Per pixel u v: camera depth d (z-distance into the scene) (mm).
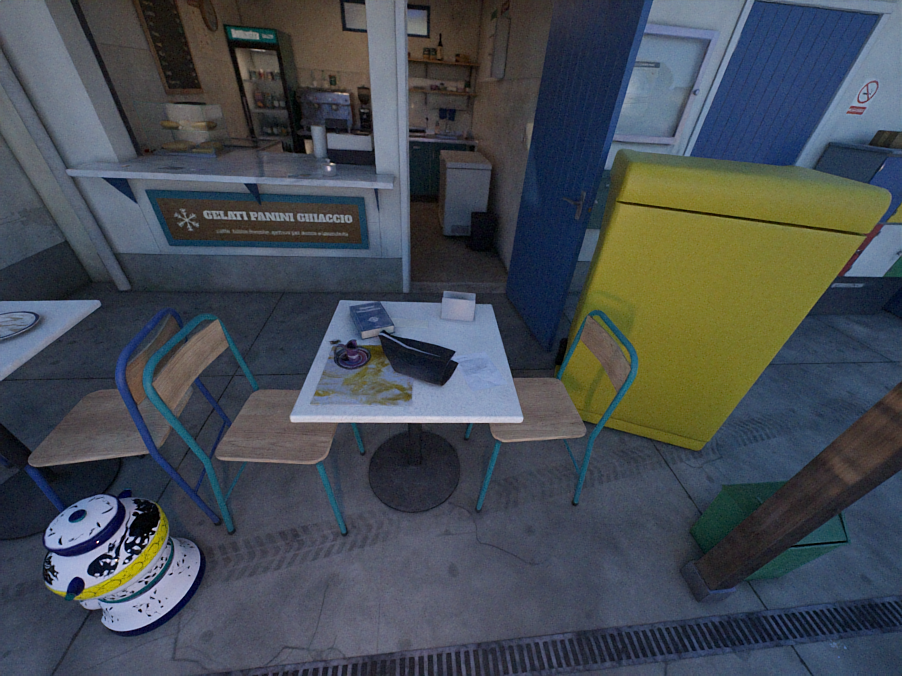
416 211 5148
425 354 1190
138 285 2821
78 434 1191
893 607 1317
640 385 1741
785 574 1390
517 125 3198
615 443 1872
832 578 1389
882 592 1358
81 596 941
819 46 2320
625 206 1340
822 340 2866
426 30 4857
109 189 2406
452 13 4692
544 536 1454
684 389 1678
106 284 2905
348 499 1532
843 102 2538
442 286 3239
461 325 1365
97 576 939
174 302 2743
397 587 1274
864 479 827
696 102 2444
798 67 2380
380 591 1261
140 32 2837
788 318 1375
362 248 2803
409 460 1606
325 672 1079
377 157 2452
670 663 1147
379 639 1152
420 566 1335
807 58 2354
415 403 1013
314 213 2606
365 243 2781
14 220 2357
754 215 1232
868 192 1128
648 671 1127
